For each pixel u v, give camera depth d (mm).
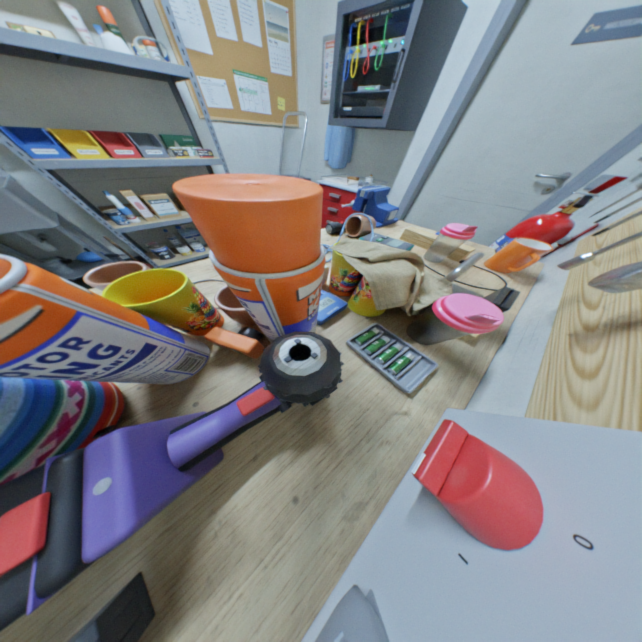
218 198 61
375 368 244
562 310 231
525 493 68
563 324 206
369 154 1515
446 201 1448
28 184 1071
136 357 144
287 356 70
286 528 144
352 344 259
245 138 1517
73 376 121
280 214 68
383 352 254
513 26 835
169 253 1618
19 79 848
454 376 247
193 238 1756
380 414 208
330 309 298
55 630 111
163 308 180
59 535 78
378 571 85
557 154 977
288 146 1762
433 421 205
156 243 1588
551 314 273
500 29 811
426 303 291
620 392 113
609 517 55
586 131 882
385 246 255
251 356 229
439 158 1306
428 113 1133
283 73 1351
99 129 1073
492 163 1153
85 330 108
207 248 1846
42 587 69
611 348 142
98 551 76
